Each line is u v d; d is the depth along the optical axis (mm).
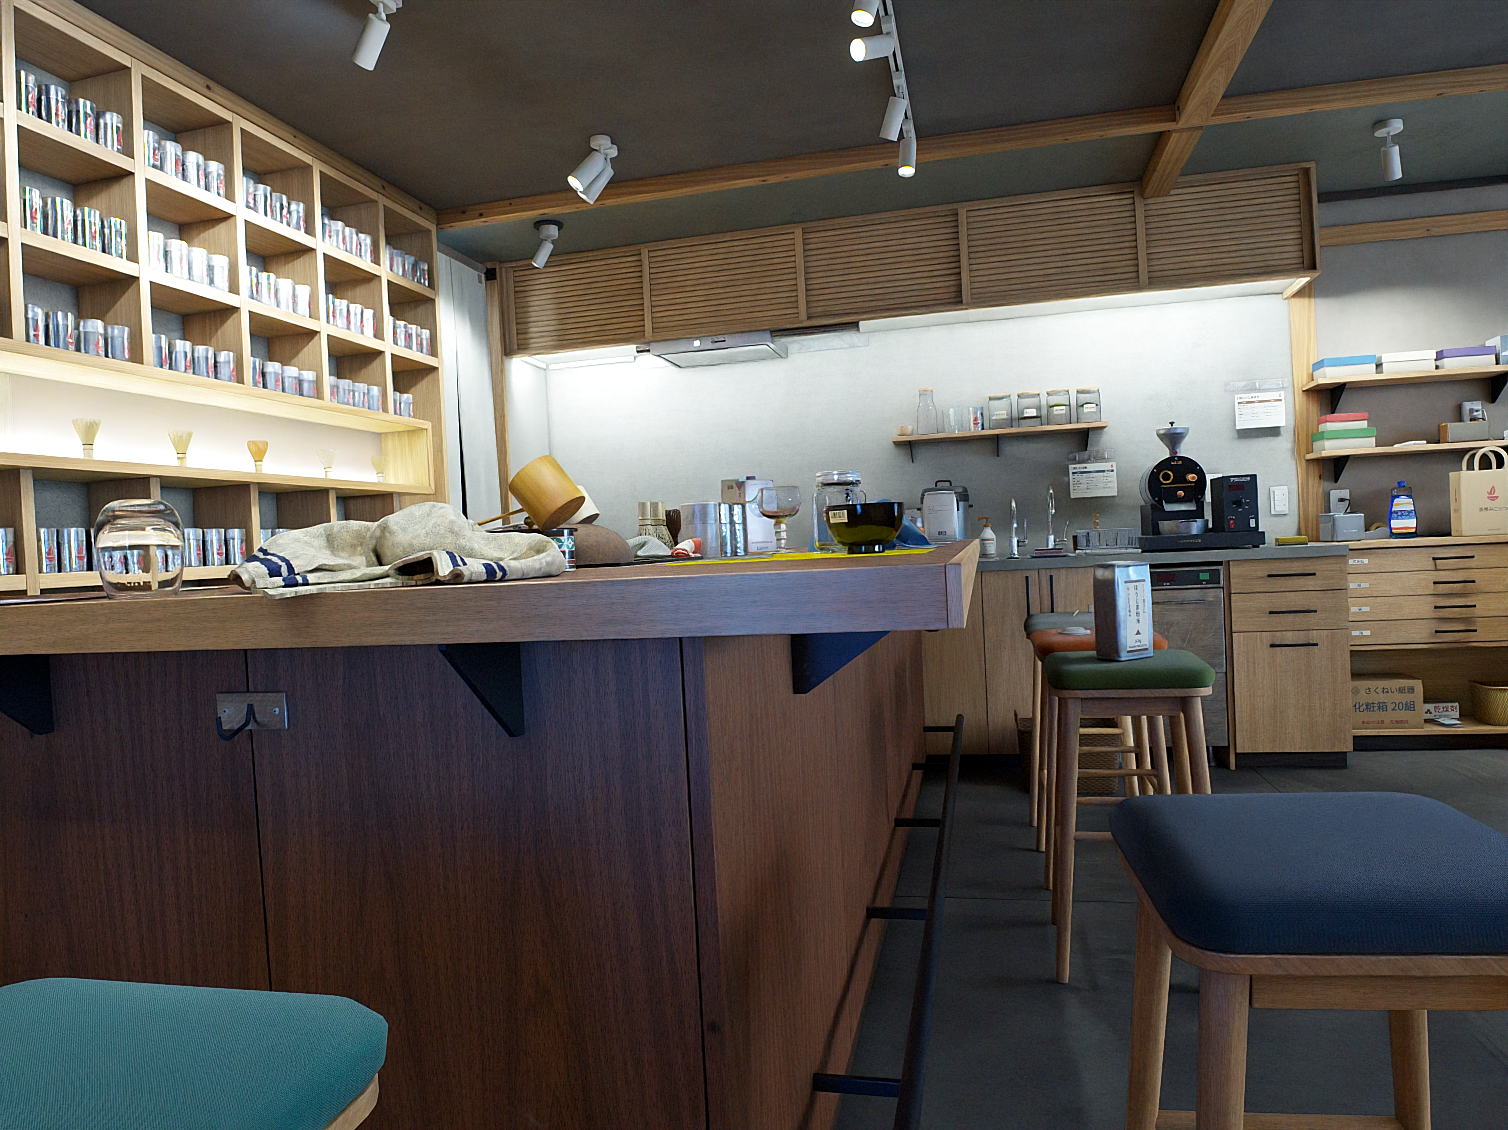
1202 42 2727
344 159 3231
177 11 2307
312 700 1019
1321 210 4088
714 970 924
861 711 2002
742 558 1398
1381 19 2626
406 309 3804
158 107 2615
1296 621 3637
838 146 3378
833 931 1550
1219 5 2521
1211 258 3823
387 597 805
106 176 2410
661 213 3969
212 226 2765
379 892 1008
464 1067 991
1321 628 3617
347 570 937
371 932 1012
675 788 925
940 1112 1604
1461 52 2827
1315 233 3693
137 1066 559
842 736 1733
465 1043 989
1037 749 3156
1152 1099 1030
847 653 1301
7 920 1135
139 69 2419
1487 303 3948
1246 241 3788
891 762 2546
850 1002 1691
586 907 952
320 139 3081
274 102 2810
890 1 2429
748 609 731
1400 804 943
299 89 2743
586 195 3261
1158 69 2893
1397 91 2982
